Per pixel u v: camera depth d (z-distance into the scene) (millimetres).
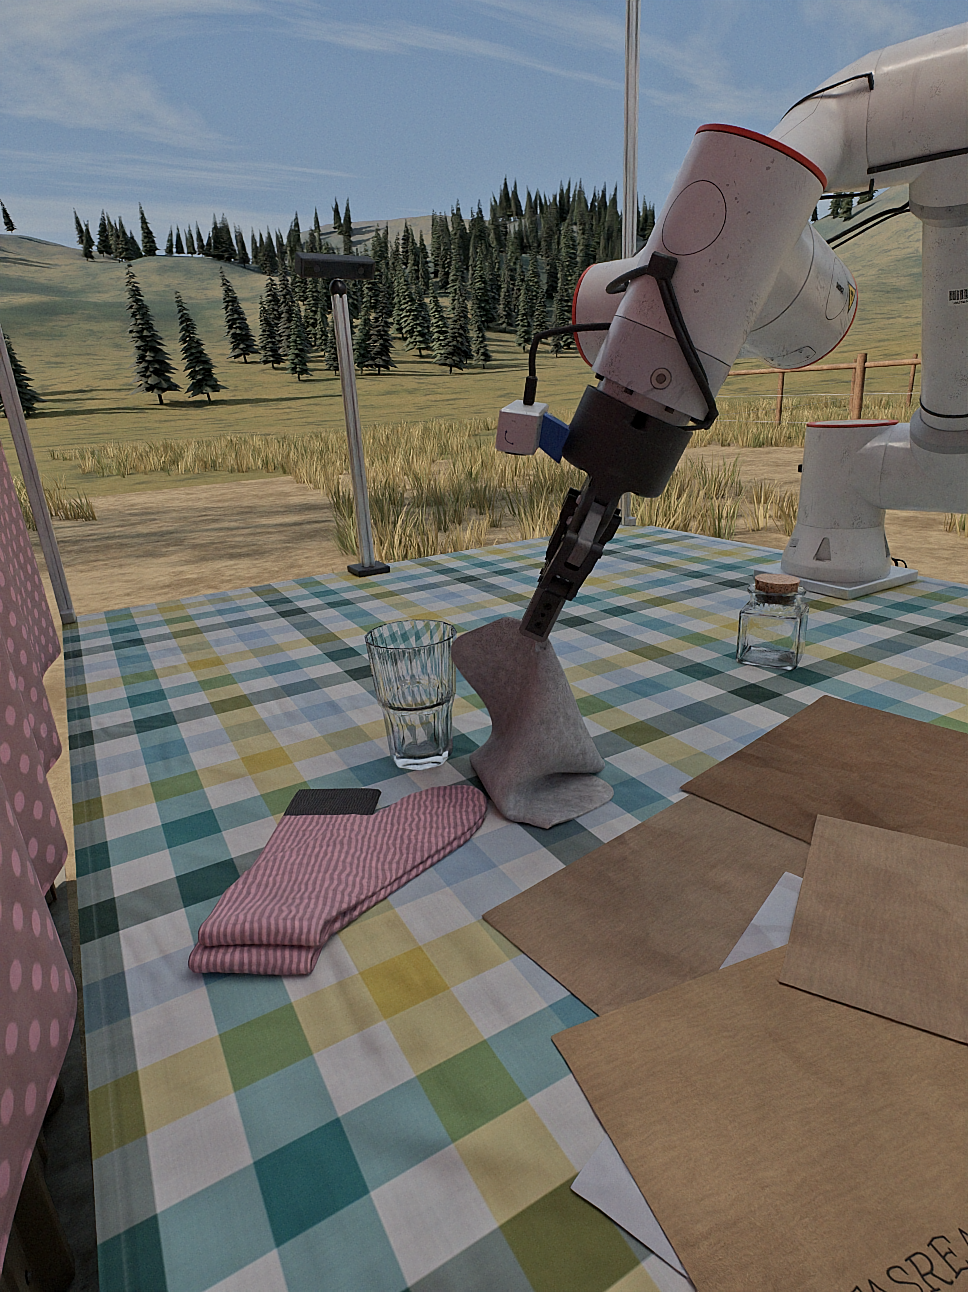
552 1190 283
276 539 6043
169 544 6079
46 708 646
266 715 725
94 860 506
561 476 7610
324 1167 296
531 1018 361
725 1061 328
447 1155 298
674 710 687
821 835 484
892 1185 275
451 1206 279
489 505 6647
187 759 644
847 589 981
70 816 2072
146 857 507
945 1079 315
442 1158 297
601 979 380
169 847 517
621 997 368
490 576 1216
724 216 384
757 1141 294
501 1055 341
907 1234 260
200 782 603
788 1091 313
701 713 678
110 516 7859
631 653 837
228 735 686
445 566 1302
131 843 524
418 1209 279
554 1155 296
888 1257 253
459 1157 297
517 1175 289
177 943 424
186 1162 301
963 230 705
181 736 689
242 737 680
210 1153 304
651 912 426
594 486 451
